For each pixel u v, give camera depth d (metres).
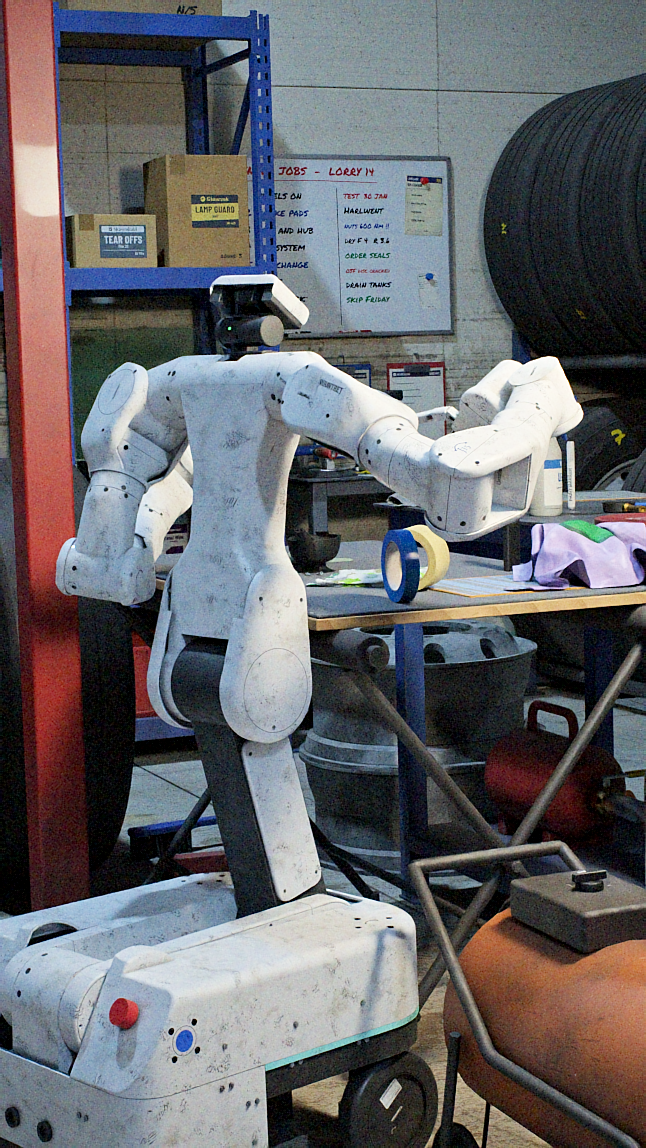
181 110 6.873
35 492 3.999
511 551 3.778
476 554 4.370
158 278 6.206
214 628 3.080
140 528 3.329
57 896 4.084
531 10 7.359
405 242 7.222
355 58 7.104
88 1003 2.867
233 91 6.940
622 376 7.556
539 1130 2.680
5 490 4.664
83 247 6.141
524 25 7.353
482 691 4.885
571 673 7.286
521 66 7.361
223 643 3.102
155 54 6.719
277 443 3.073
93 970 2.895
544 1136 2.678
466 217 7.327
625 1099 2.434
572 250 6.677
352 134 7.126
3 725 4.497
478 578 3.652
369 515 7.268
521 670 4.981
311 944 2.978
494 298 7.397
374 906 3.176
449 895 4.698
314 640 3.263
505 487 2.812
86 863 4.102
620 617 3.476
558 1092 2.551
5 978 2.987
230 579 3.056
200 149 6.911
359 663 3.121
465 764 4.858
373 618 3.235
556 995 2.637
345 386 2.850
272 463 3.084
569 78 7.442
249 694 3.017
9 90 3.915
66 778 4.071
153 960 2.893
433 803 4.874
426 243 7.254
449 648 4.885
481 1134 3.240
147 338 6.891
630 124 6.429
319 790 5.024
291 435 3.084
